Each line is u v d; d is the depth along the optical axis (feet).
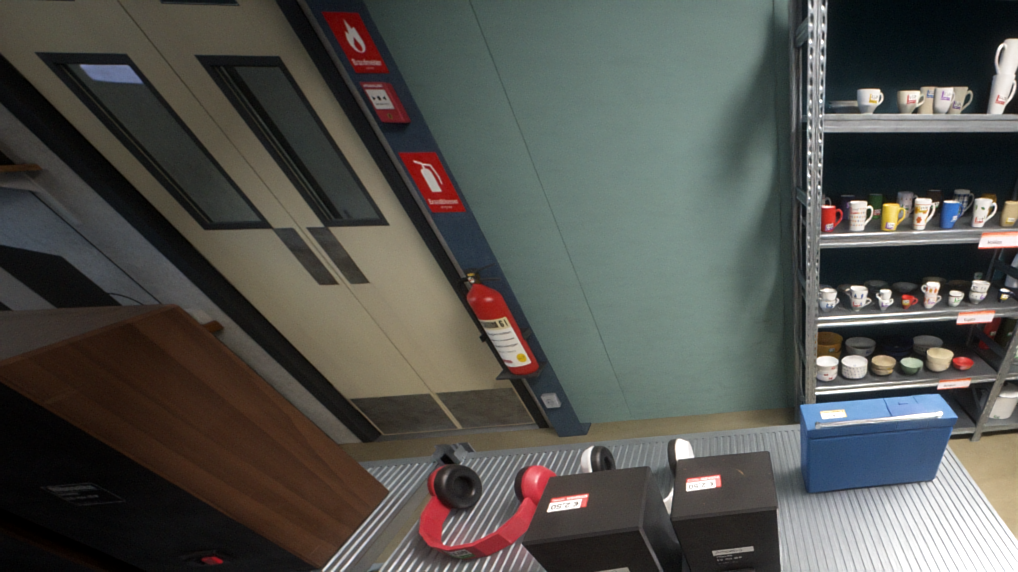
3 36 4.545
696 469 1.476
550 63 5.209
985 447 8.572
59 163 5.190
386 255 6.530
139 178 5.497
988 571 1.817
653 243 6.846
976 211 5.638
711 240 6.945
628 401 8.984
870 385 7.256
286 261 6.390
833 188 6.195
